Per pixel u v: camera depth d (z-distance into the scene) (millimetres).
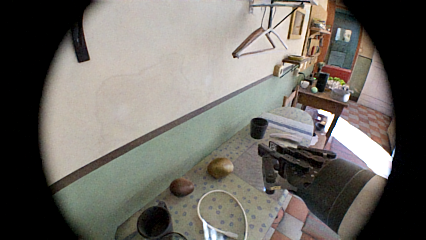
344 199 123
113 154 371
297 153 226
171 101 456
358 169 136
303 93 1522
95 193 364
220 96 639
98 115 313
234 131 868
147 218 378
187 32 407
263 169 212
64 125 265
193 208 460
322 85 1481
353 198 117
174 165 574
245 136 766
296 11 926
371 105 3078
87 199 350
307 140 746
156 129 450
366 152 1907
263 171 212
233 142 726
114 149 370
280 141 735
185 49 424
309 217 1238
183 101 492
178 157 575
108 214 415
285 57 1081
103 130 333
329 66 1986
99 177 360
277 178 191
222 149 686
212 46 499
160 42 361
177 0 346
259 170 585
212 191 506
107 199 398
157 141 470
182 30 393
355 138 2177
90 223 373
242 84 743
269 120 890
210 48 496
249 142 727
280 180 186
